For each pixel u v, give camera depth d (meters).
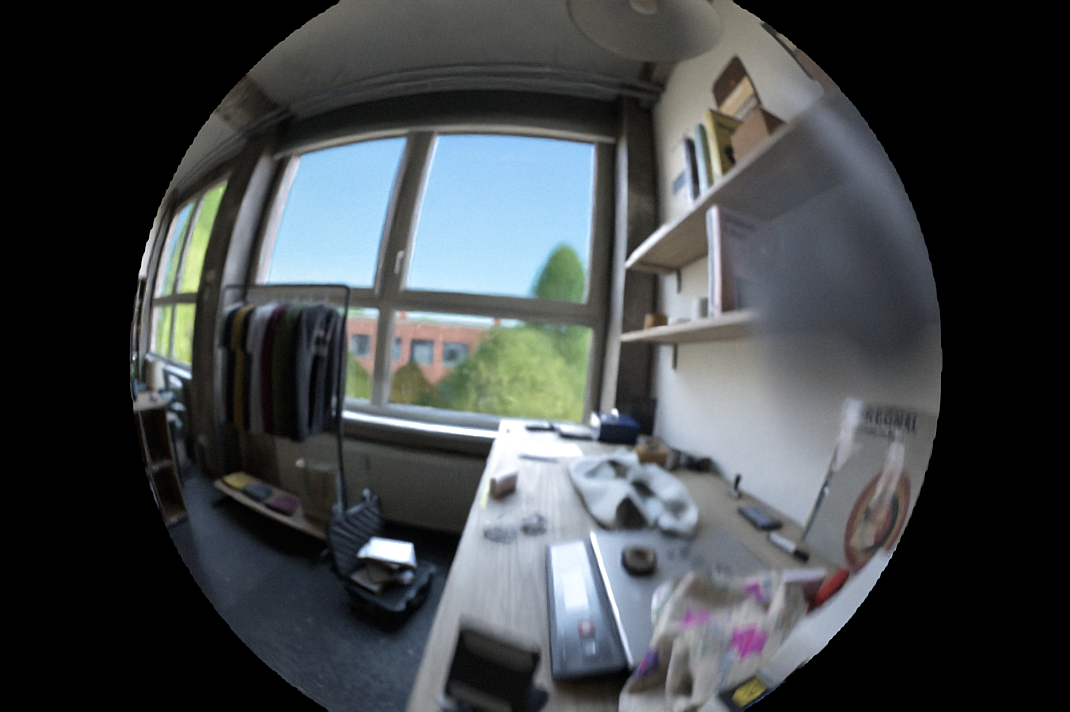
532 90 1.802
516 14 1.119
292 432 1.227
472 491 1.811
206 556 0.705
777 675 0.081
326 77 1.406
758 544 0.478
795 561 0.380
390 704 0.509
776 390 0.726
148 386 0.860
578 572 0.405
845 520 0.345
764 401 0.774
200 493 1.223
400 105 1.770
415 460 1.797
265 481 1.877
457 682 0.156
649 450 1.042
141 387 1.077
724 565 0.373
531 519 0.624
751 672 0.125
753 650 0.154
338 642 0.757
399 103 1.769
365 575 1.140
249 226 1.746
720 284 0.695
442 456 1.814
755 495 0.735
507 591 0.385
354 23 0.881
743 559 0.379
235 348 1.230
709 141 0.690
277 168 1.851
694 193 0.827
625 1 0.408
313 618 0.831
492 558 0.468
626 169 1.677
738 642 0.174
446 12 1.041
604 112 1.823
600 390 2.012
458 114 1.790
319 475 1.429
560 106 1.807
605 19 0.475
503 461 0.988
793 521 0.540
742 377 0.896
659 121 1.569
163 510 0.502
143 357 1.614
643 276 1.686
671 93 1.331
